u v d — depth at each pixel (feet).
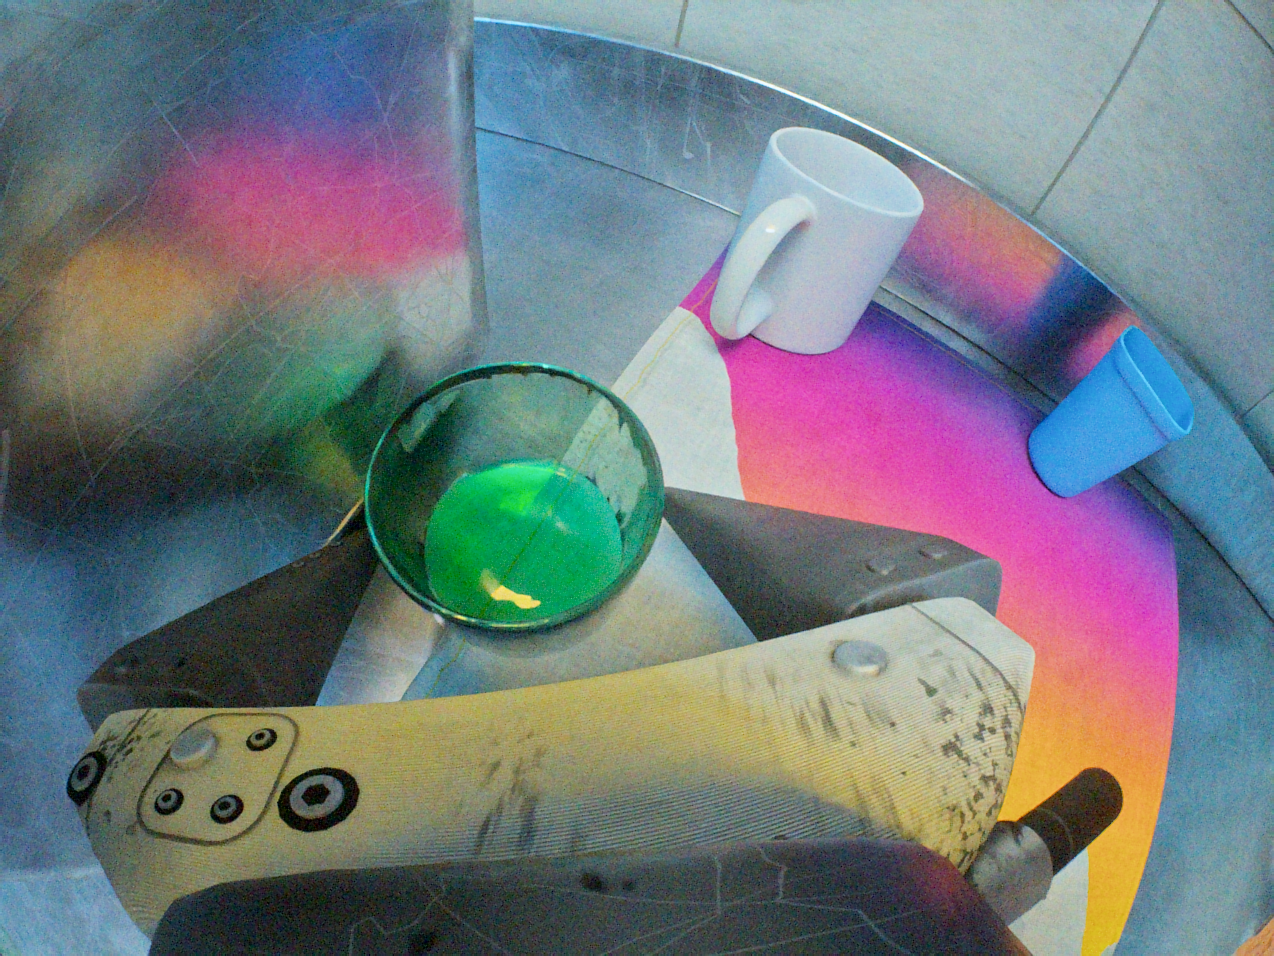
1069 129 0.589
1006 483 0.822
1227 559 0.873
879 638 0.170
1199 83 0.317
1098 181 0.624
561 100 0.992
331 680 0.525
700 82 0.839
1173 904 0.406
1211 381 0.687
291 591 0.278
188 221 0.192
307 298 0.320
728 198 1.041
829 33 0.699
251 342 0.288
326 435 0.419
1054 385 0.950
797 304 0.772
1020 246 0.776
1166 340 0.689
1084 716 0.621
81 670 0.205
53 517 0.169
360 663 0.542
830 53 0.734
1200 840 0.480
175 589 0.296
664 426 0.760
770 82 0.792
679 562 0.663
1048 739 0.598
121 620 0.243
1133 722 0.622
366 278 0.369
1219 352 0.651
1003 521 0.780
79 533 0.192
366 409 0.460
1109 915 0.426
